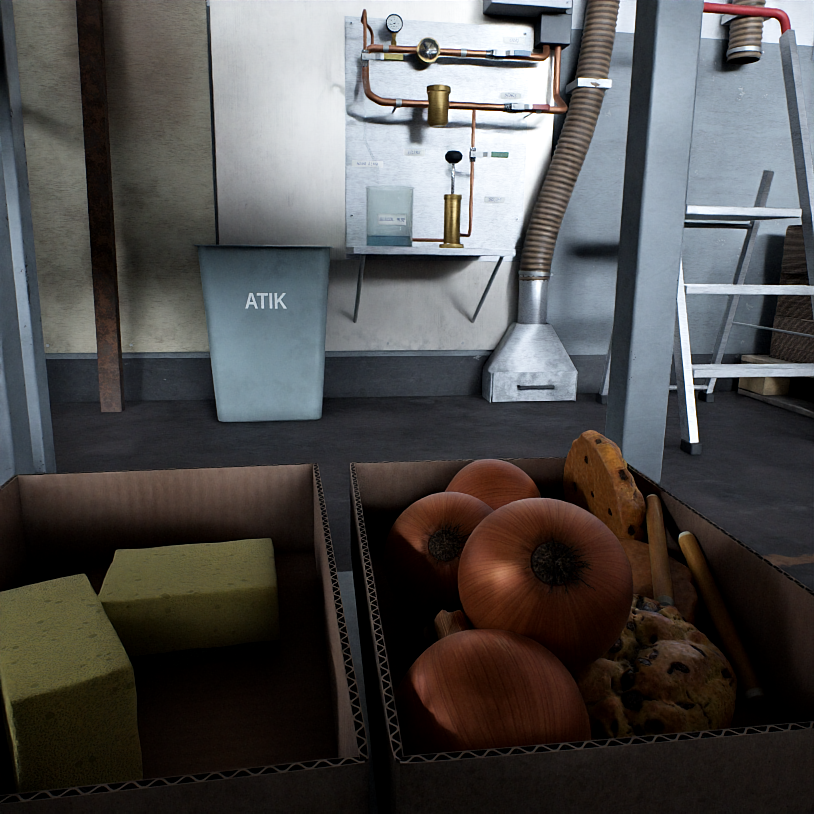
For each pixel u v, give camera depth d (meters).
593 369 2.470
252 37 2.075
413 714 0.236
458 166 2.239
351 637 0.525
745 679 0.334
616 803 0.215
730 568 0.367
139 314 2.195
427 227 2.265
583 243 2.368
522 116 2.235
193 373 2.269
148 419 2.012
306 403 2.007
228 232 2.183
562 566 0.271
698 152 2.360
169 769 0.286
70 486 0.459
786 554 1.156
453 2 2.136
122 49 2.031
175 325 2.219
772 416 2.162
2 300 0.519
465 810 0.208
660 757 0.213
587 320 2.428
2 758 0.290
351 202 2.214
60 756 0.239
